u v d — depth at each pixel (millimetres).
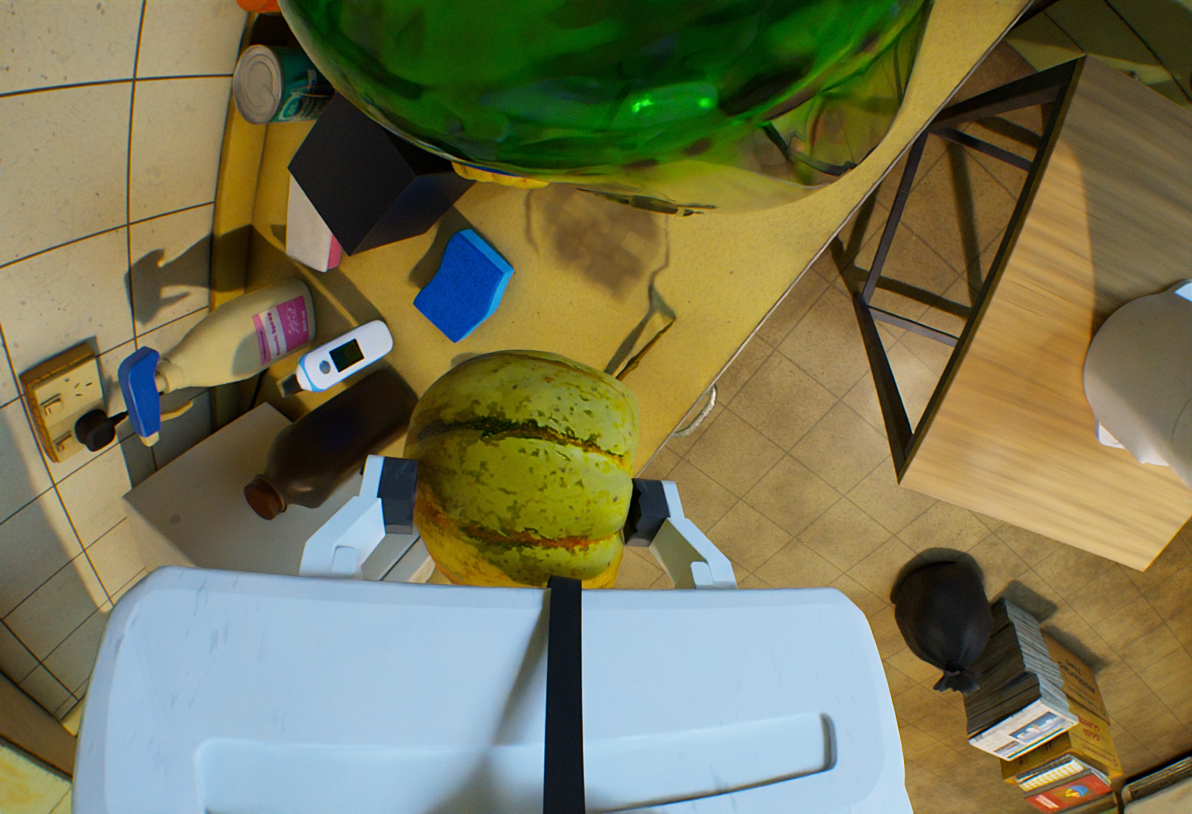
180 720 72
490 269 448
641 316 470
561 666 106
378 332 524
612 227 428
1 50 141
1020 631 1503
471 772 92
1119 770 1303
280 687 85
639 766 105
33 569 407
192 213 416
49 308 306
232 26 305
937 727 2110
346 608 100
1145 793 1911
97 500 486
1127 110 287
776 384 1415
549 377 155
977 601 1451
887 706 135
